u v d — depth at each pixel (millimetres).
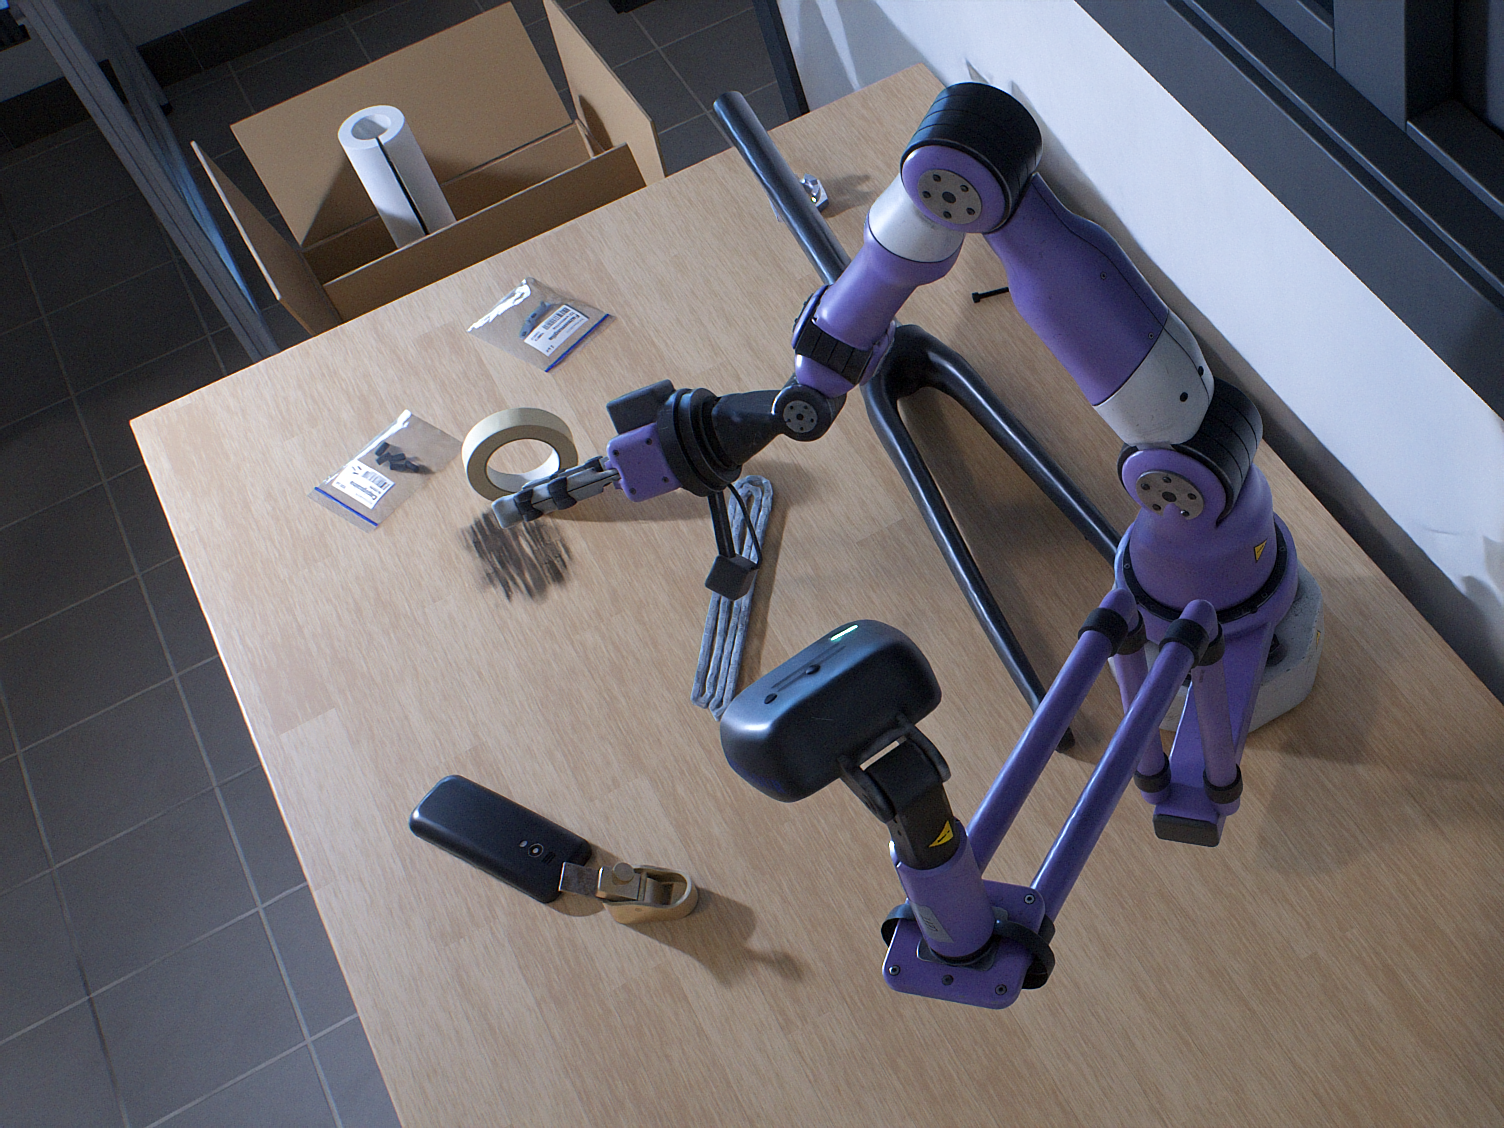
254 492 1572
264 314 3033
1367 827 1292
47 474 2873
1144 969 1247
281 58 3423
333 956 2343
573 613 1466
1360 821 1295
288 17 3439
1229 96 1324
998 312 1610
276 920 2381
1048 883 921
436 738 1410
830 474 1523
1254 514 1236
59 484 2858
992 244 1096
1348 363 1395
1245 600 1273
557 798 1369
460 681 1438
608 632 1452
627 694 1416
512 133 1982
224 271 2570
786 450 1542
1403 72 1190
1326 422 1485
